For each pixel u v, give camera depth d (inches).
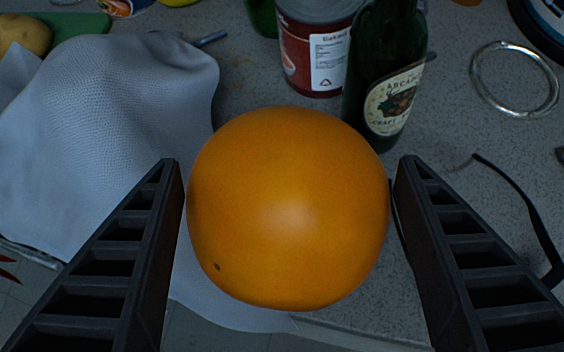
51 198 13.43
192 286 13.34
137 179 12.41
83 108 11.39
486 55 16.29
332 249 4.58
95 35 12.10
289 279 4.67
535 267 12.90
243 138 4.87
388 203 5.25
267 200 4.48
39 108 11.83
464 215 4.36
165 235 4.40
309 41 13.17
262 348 46.10
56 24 18.90
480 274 3.65
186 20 18.63
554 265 11.21
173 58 14.17
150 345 3.78
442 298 3.73
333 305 13.09
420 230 4.38
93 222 13.58
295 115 5.08
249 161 4.66
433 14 17.65
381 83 11.21
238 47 17.66
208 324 47.66
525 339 3.62
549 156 14.46
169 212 4.60
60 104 11.28
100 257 4.01
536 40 16.23
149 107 12.81
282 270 4.61
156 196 4.51
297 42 13.47
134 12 18.90
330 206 4.51
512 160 14.53
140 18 19.01
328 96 15.84
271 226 4.47
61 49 11.93
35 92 11.77
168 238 4.52
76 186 13.03
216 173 4.84
